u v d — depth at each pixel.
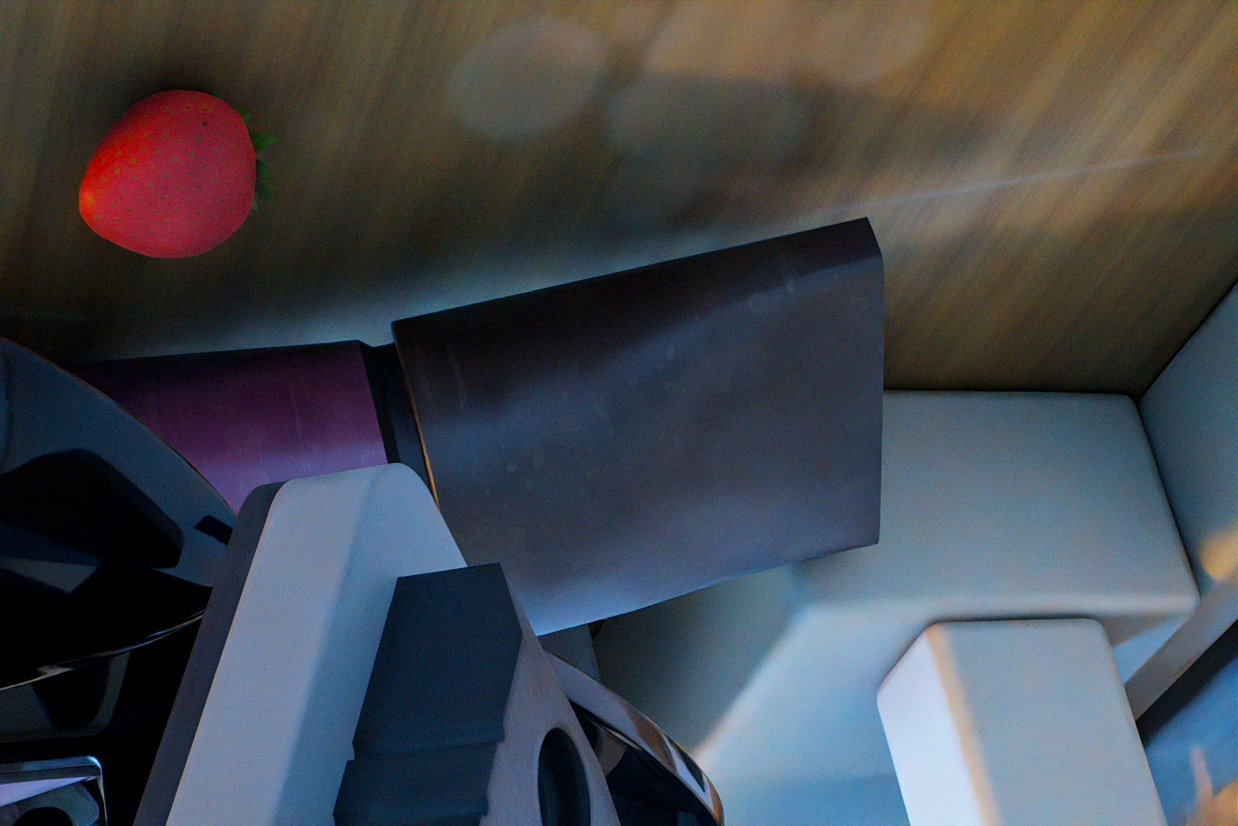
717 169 0.429
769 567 0.461
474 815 0.111
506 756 0.114
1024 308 0.489
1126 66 0.429
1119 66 0.429
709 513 0.432
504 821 0.113
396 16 0.379
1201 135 0.452
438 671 0.117
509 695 0.115
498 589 0.120
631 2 0.388
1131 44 0.424
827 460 0.442
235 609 0.118
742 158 0.428
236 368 0.413
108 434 0.137
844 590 0.475
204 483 0.141
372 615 0.119
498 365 0.410
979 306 0.485
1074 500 0.504
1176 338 0.512
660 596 0.442
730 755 0.516
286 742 0.111
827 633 0.477
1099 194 0.461
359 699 0.117
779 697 0.497
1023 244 0.470
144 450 0.138
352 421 0.407
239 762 0.111
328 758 0.113
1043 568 0.494
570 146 0.415
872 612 0.477
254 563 0.120
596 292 0.415
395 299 0.441
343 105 0.394
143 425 0.138
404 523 0.124
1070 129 0.442
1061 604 0.493
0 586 0.137
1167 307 0.501
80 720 0.167
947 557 0.487
